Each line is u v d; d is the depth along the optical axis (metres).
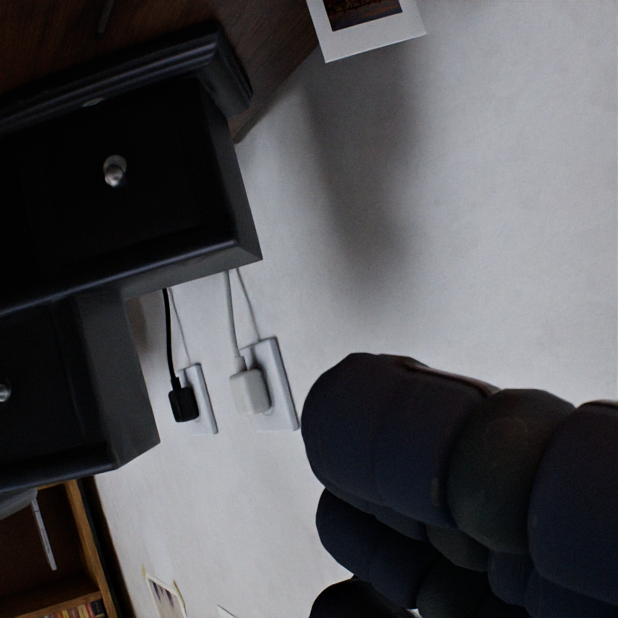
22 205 0.434
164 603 1.352
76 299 0.376
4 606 1.728
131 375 0.431
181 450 0.972
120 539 1.646
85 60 0.354
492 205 0.359
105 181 0.371
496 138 0.346
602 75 0.280
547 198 0.325
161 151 0.369
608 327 0.308
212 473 0.870
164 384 0.975
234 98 0.421
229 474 0.813
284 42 0.403
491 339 0.381
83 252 0.372
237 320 0.693
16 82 0.353
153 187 0.369
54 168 0.375
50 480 0.368
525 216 0.340
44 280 0.370
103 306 0.415
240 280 0.666
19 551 1.890
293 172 0.536
